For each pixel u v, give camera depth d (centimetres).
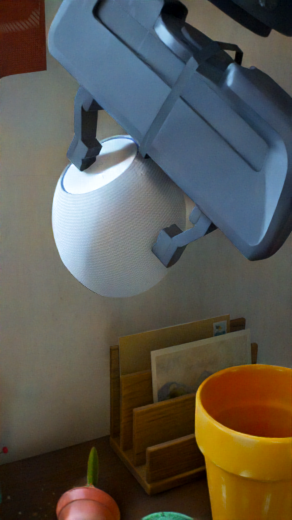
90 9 36.5
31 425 71.9
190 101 34.3
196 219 35.9
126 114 36.4
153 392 67.5
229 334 72.4
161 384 68.0
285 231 33.4
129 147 41.0
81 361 74.1
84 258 39.3
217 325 74.4
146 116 35.7
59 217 40.1
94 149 40.5
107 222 38.0
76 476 65.0
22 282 67.9
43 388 71.9
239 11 30.7
